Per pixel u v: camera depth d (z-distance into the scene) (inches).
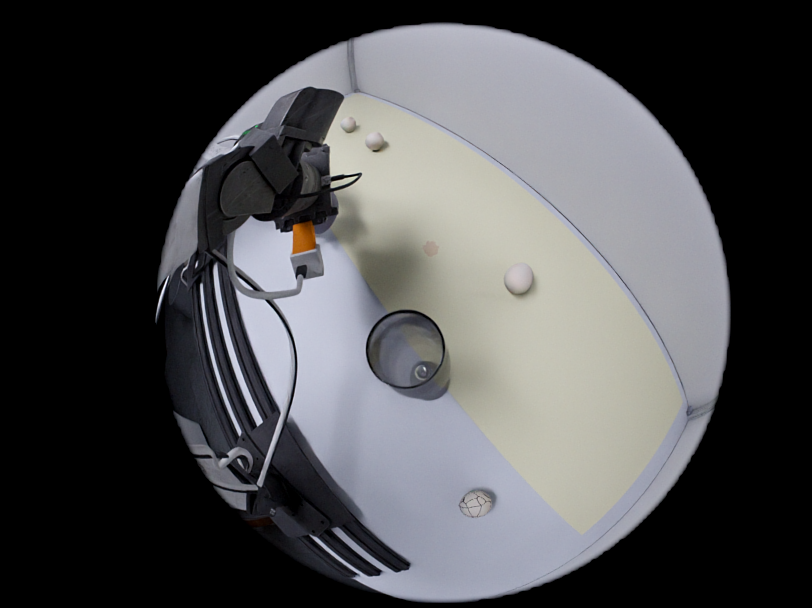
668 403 13.88
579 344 15.73
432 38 11.44
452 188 19.77
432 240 18.07
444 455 13.67
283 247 18.17
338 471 13.08
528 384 14.96
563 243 18.21
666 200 9.45
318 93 5.04
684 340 12.96
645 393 14.38
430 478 13.17
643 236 13.16
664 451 12.37
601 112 9.16
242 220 4.90
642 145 8.34
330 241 18.20
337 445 13.67
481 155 21.43
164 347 41.48
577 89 8.97
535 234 18.39
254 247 18.33
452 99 18.79
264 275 17.38
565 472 12.98
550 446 13.65
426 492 12.85
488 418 14.34
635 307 16.65
